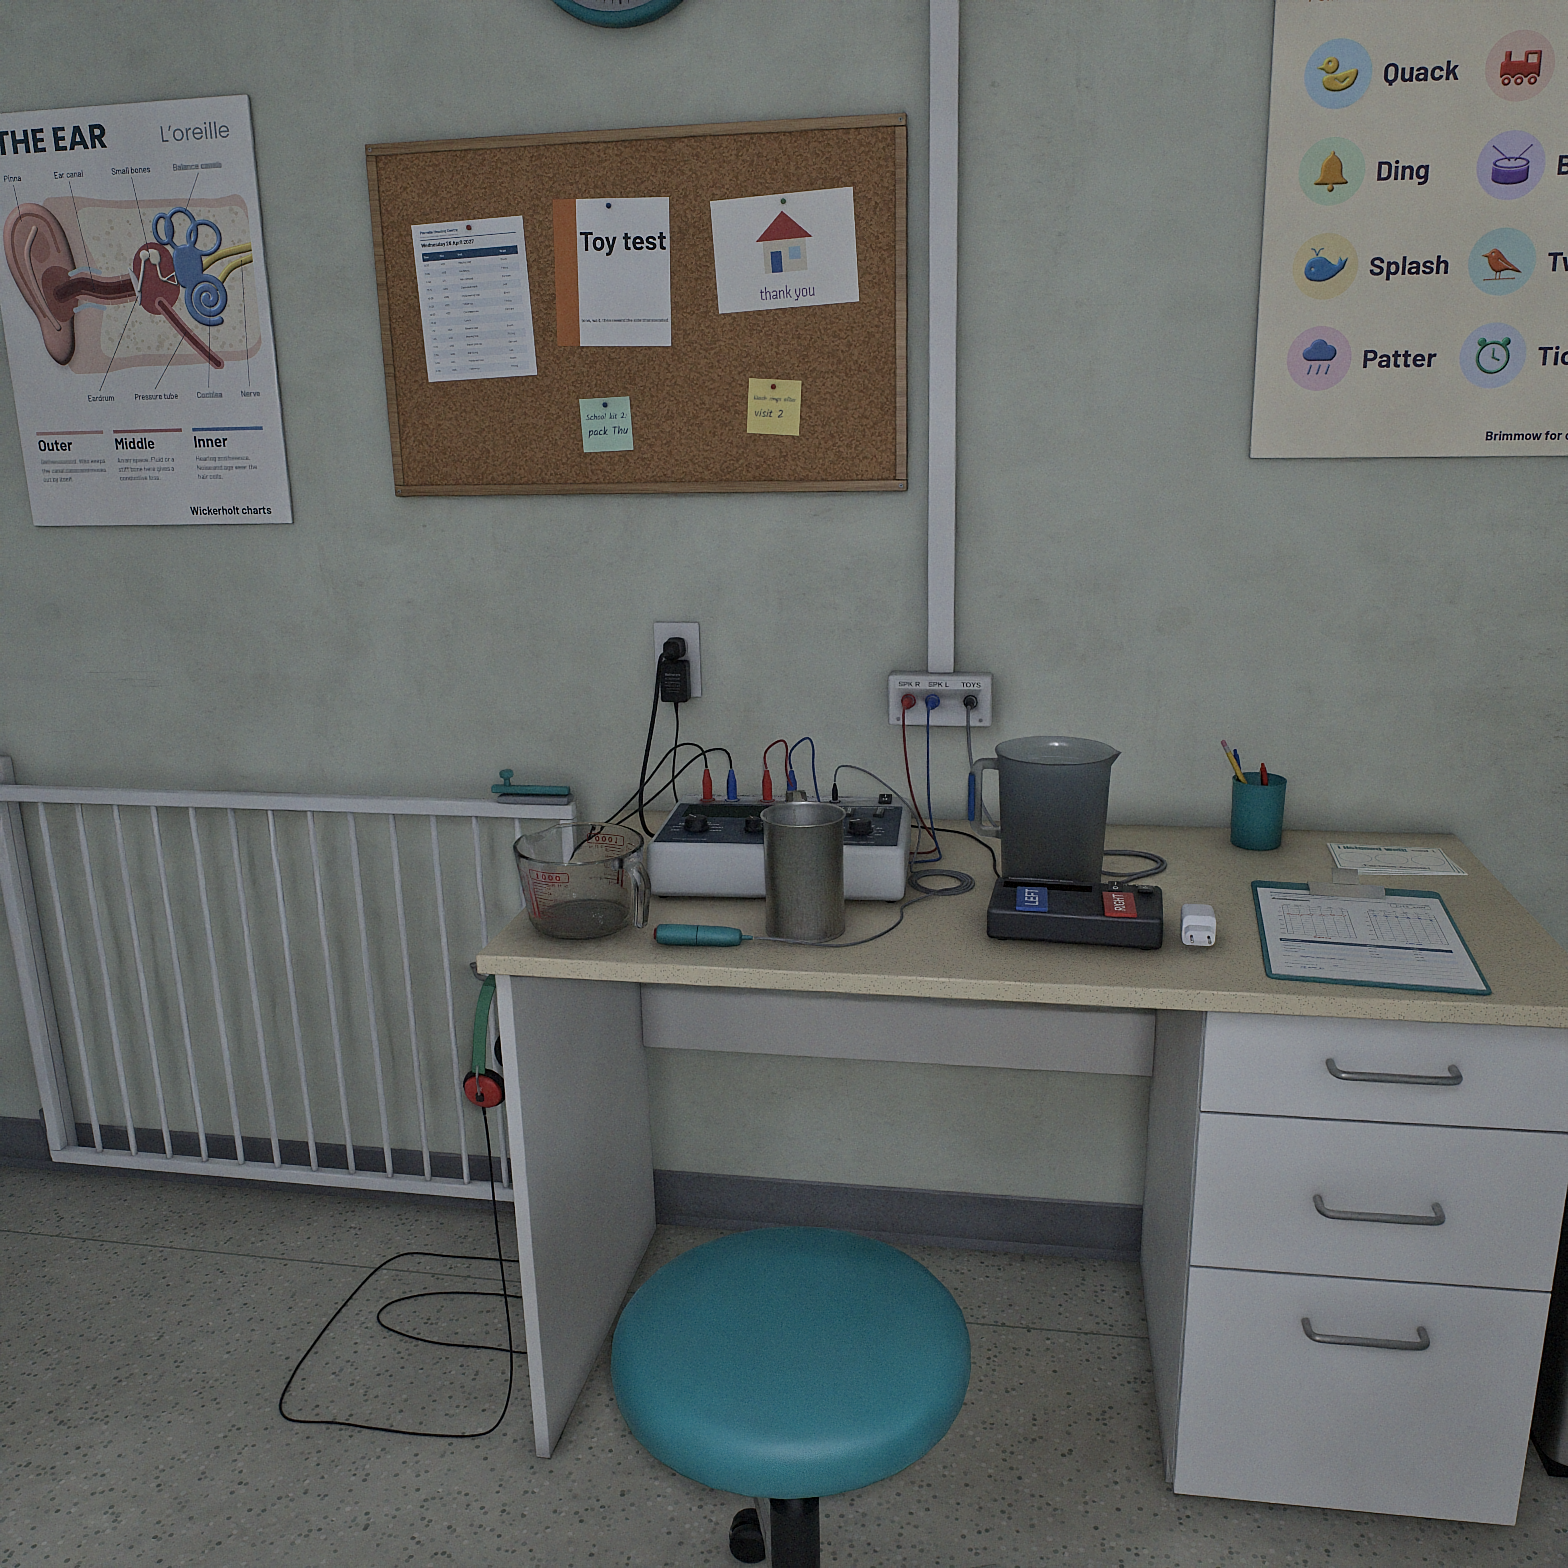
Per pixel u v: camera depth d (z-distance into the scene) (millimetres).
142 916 2381
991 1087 2194
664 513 2044
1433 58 1718
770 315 1931
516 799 2136
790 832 1582
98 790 2267
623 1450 1839
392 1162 2420
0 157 2064
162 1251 2296
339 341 2059
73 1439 1870
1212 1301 1602
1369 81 1737
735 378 1962
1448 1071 1483
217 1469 1814
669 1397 1207
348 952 2330
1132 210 1831
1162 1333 1852
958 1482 1772
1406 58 1723
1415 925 1619
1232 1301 1597
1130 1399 1913
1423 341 1804
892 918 1690
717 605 2066
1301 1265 1571
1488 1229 1522
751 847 1737
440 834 2243
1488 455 1826
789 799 1674
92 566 2225
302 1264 2256
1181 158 1804
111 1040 2461
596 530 2068
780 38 1849
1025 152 1834
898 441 1943
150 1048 2388
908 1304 1316
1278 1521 1695
